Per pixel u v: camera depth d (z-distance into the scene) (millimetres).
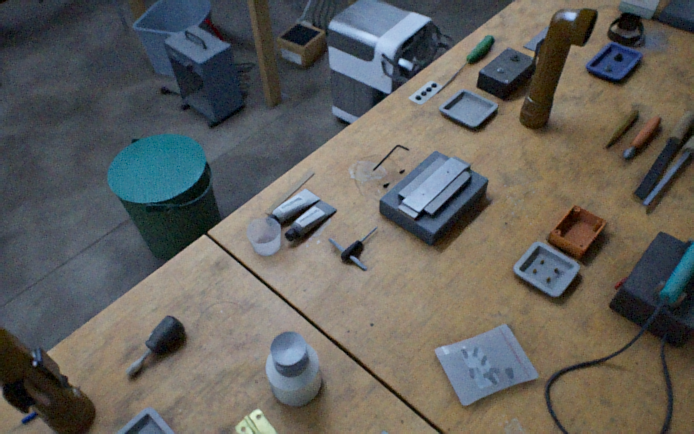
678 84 946
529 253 714
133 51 2732
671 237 675
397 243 753
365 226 775
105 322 695
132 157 1726
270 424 601
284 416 606
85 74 2622
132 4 2765
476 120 906
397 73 1869
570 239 739
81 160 2227
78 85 2567
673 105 911
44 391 529
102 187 2120
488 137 883
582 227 752
